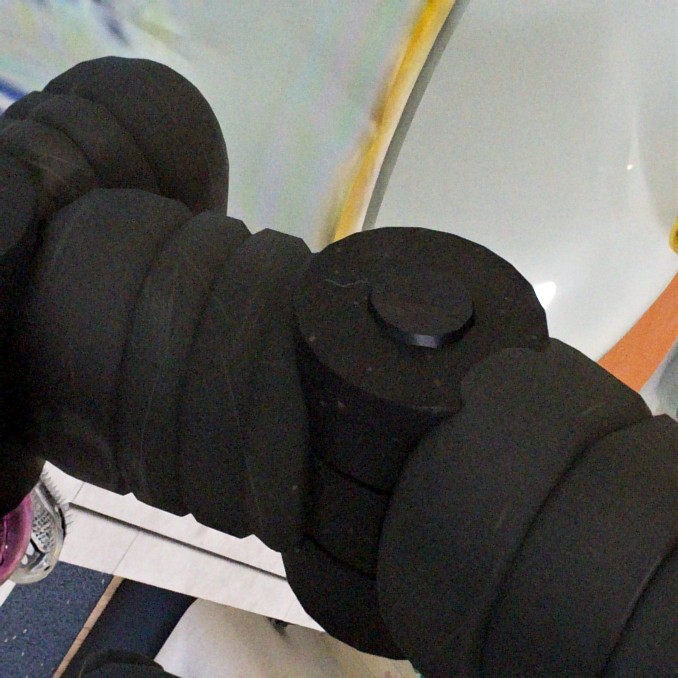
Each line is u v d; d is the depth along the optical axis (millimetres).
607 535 67
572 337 164
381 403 73
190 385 80
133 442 81
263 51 142
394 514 74
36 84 159
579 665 66
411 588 73
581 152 144
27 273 83
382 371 75
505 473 71
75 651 2214
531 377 74
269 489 79
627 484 69
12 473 87
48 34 154
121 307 81
